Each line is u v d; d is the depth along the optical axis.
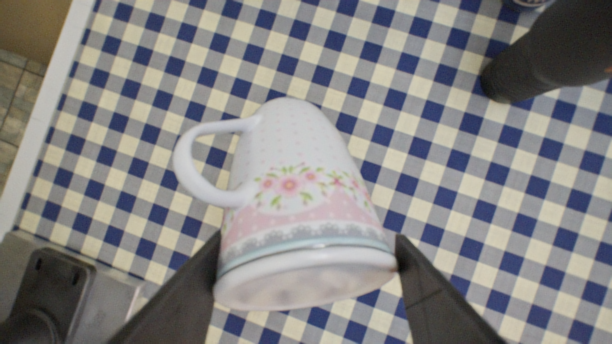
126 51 0.309
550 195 0.270
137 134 0.304
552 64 0.189
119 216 0.302
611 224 0.265
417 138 0.281
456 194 0.276
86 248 0.304
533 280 0.268
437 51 0.283
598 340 0.262
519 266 0.269
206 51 0.302
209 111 0.299
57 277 0.278
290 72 0.294
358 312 0.279
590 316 0.263
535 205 0.270
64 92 0.312
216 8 0.303
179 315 0.076
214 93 0.299
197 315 0.089
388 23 0.288
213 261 0.103
